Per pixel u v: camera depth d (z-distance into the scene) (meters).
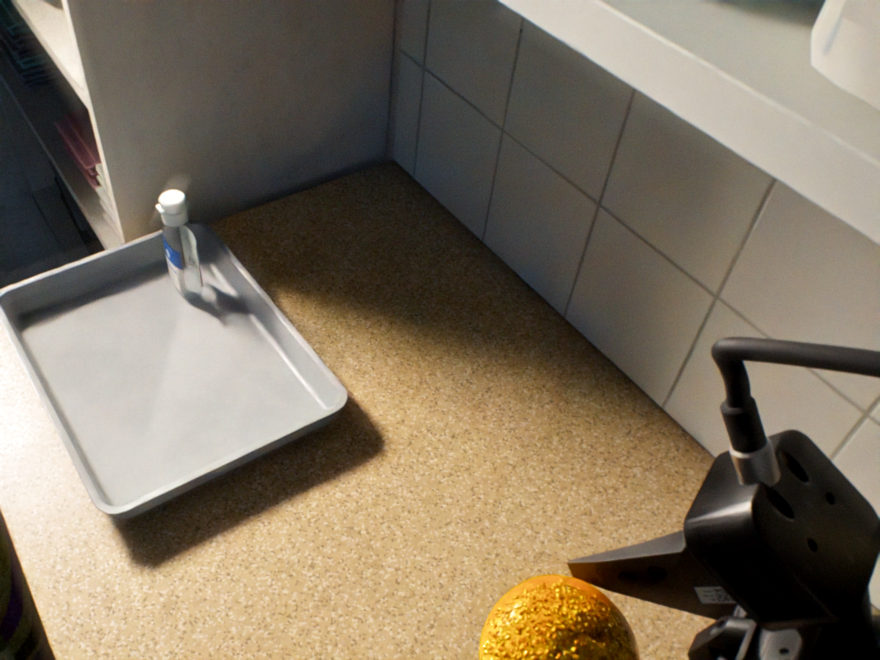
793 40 0.394
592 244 0.815
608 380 0.844
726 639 0.291
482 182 0.938
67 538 0.740
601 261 0.813
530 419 0.814
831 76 0.362
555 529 0.735
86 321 0.914
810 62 0.381
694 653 0.307
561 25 0.453
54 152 1.323
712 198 0.667
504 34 0.810
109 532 0.743
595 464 0.778
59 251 1.651
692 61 0.389
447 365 0.862
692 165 0.672
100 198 1.243
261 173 1.039
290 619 0.686
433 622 0.681
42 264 1.953
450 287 0.938
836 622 0.233
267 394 0.841
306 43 0.942
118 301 0.933
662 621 0.677
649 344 0.798
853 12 0.341
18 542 0.738
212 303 0.928
